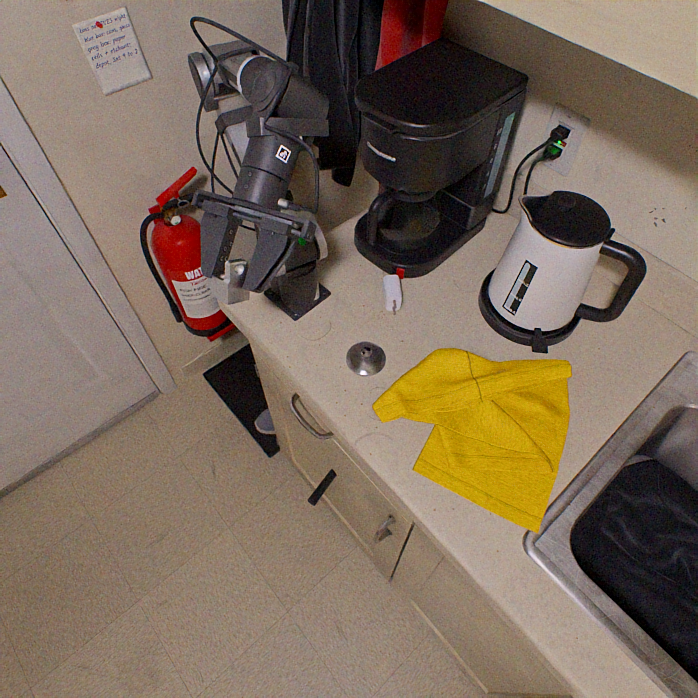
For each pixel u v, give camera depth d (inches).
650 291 35.49
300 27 41.57
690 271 33.28
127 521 61.46
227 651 53.92
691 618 30.16
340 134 46.10
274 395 46.45
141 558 59.08
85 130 41.86
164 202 46.41
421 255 36.70
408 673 53.05
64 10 35.75
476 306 36.05
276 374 41.17
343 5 39.48
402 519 35.75
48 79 37.76
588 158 34.45
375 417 30.89
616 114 31.40
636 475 35.89
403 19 35.85
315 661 53.53
